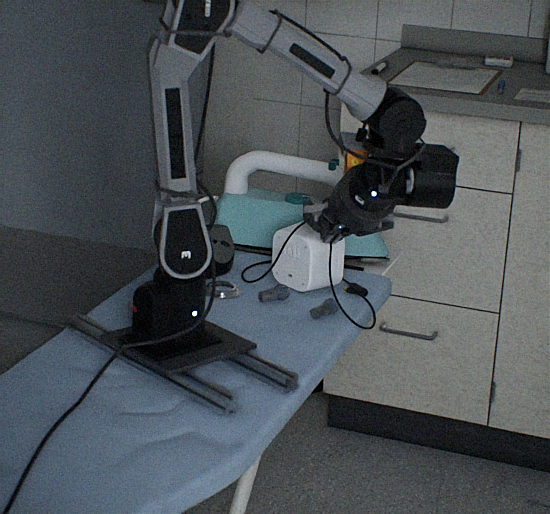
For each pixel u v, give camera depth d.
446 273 3.113
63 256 3.860
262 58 3.696
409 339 3.195
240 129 3.781
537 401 3.128
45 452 1.388
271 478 3.146
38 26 3.672
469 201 3.043
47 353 1.627
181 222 1.527
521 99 2.981
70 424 1.451
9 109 3.781
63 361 1.606
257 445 1.442
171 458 1.389
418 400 3.233
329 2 3.583
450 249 3.093
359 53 3.596
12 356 3.735
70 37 3.648
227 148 3.812
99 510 1.283
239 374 1.596
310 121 3.701
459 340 3.151
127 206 3.740
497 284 3.078
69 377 1.564
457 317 3.136
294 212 2.035
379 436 3.377
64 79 3.692
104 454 1.390
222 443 1.426
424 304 3.155
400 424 3.347
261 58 3.697
